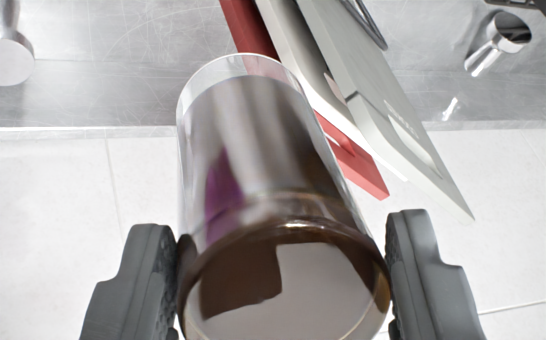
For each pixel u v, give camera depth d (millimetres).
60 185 570
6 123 566
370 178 509
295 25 455
